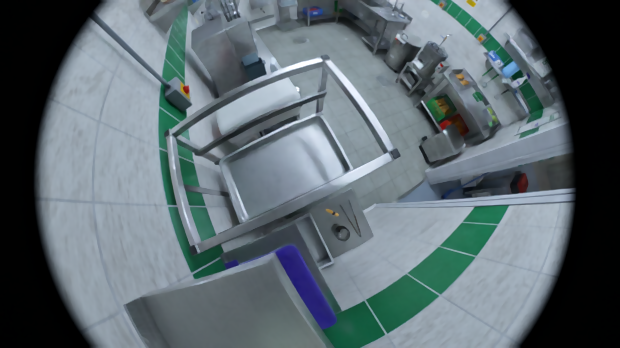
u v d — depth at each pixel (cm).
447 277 30.9
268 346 12.8
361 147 205.6
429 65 148.1
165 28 40.5
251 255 47.7
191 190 38.4
